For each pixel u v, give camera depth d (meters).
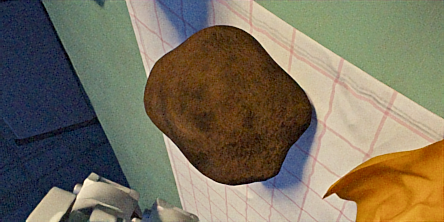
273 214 0.338
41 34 0.839
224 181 0.219
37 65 0.887
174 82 0.192
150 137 0.456
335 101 0.197
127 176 0.686
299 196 0.285
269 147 0.202
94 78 0.466
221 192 0.398
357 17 0.160
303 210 0.294
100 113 0.547
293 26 0.188
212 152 0.194
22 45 0.837
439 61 0.147
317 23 0.177
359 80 0.178
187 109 0.182
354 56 0.173
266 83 0.187
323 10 0.170
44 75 0.913
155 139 0.447
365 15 0.157
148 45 0.310
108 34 0.355
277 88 0.189
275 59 0.211
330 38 0.177
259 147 0.200
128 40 0.333
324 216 0.277
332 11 0.167
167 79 0.197
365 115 0.189
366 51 0.167
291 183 0.282
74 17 0.389
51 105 0.985
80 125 1.079
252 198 0.350
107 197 0.089
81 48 0.431
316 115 0.215
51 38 0.856
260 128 0.193
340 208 0.255
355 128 0.199
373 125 0.189
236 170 0.207
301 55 0.195
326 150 0.228
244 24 0.212
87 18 0.367
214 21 0.229
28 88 0.919
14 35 0.815
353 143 0.207
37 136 1.038
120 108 0.468
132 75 0.375
